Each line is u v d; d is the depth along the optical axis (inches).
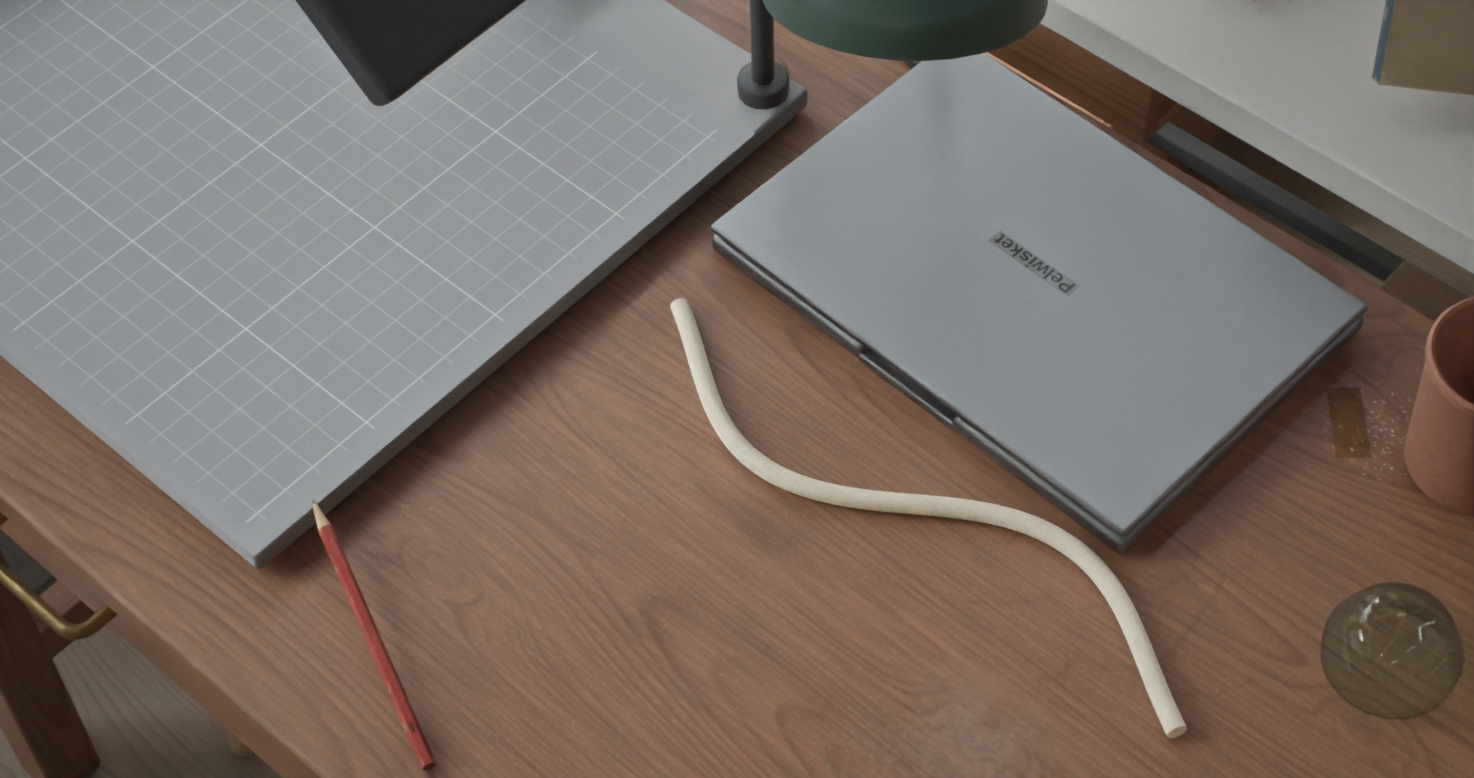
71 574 56.90
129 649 86.12
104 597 52.70
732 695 50.17
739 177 58.60
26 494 53.64
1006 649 50.64
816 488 52.67
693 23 60.62
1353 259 88.20
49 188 57.91
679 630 51.13
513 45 60.31
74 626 55.13
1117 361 53.78
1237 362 53.67
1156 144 91.84
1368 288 56.06
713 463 53.64
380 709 50.20
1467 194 55.60
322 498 52.39
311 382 54.26
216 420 53.71
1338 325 54.21
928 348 54.13
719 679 50.40
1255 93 57.63
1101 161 57.28
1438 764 48.80
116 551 52.68
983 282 55.21
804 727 49.68
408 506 53.18
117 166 58.27
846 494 52.56
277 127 58.88
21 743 80.15
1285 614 50.96
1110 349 53.98
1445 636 50.55
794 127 59.52
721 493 53.16
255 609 51.71
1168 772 48.86
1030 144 57.66
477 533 52.71
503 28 60.67
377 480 53.61
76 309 55.69
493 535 52.67
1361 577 51.45
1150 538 52.17
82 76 60.08
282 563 52.39
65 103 59.55
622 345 55.66
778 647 50.82
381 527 52.87
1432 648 50.39
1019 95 58.60
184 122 59.06
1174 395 53.18
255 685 50.61
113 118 59.21
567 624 51.29
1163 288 54.96
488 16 41.60
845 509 52.82
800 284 55.31
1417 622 50.76
